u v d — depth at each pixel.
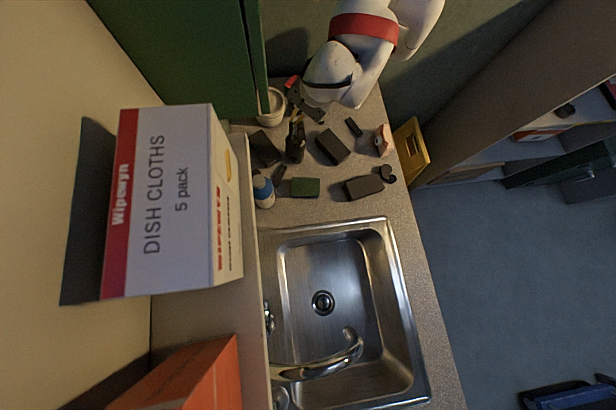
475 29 0.863
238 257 0.238
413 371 0.663
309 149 0.835
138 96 0.269
